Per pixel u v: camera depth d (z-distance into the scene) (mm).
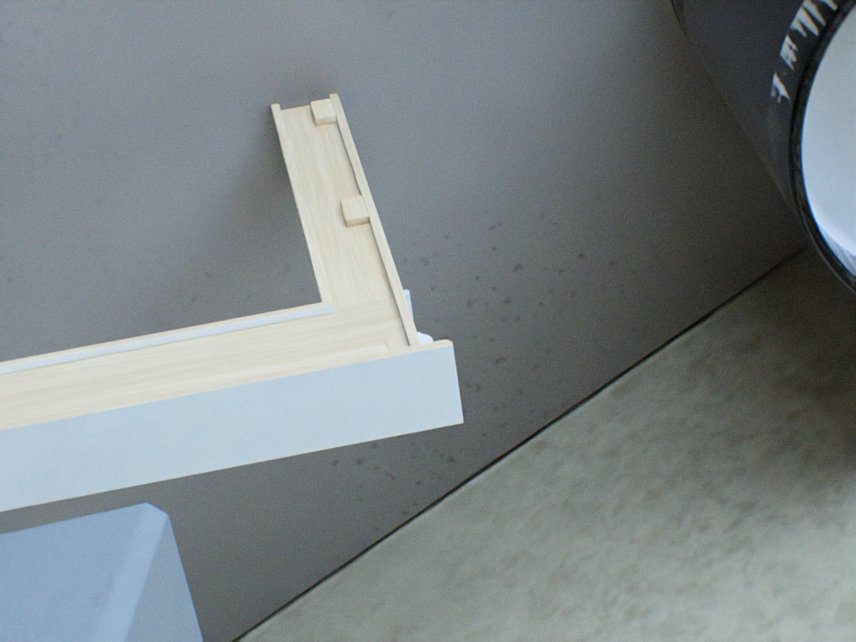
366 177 481
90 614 176
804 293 495
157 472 375
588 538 477
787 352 483
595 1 471
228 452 376
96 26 457
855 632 410
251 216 481
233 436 375
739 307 506
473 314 499
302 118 466
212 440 374
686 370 500
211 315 490
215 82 466
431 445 513
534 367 508
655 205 494
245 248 484
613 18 473
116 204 475
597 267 499
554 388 511
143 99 465
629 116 484
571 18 472
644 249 499
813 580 426
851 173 403
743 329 499
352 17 464
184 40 461
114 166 471
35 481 373
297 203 427
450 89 475
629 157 488
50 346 487
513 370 507
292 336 386
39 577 187
